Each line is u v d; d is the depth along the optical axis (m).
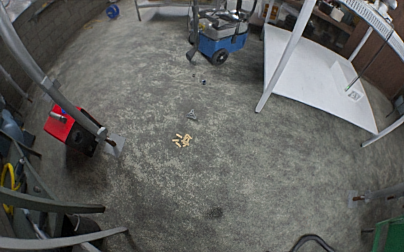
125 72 1.184
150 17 1.745
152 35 1.472
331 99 0.833
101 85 1.118
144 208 0.719
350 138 0.948
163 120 0.971
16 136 0.540
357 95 0.780
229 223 0.702
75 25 1.752
